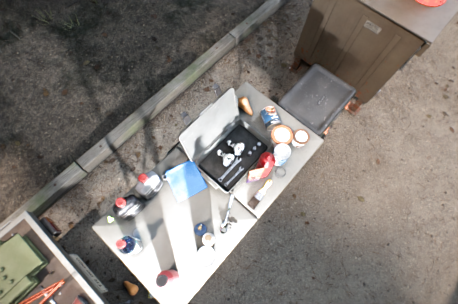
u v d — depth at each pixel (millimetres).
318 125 1843
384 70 2032
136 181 2283
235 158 1548
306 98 1917
